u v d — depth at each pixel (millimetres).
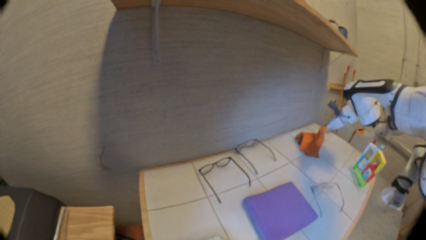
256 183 424
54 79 215
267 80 485
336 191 320
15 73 119
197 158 551
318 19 200
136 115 376
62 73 221
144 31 266
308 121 811
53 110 249
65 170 349
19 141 197
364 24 459
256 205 313
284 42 418
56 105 249
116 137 384
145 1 194
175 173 471
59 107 256
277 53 435
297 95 607
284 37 406
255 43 386
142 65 312
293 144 616
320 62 557
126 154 429
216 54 367
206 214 326
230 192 397
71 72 234
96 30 212
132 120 379
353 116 326
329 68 622
